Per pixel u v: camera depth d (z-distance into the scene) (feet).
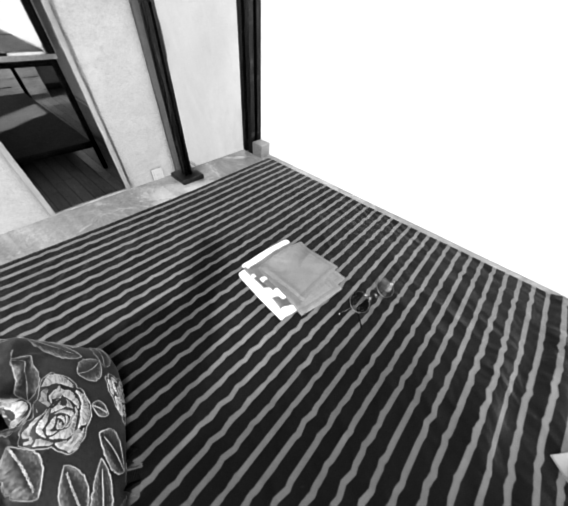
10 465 0.488
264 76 2.075
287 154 2.352
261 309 1.270
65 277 1.325
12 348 0.596
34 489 0.506
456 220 1.655
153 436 0.885
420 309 1.335
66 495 0.561
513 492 0.840
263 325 1.210
